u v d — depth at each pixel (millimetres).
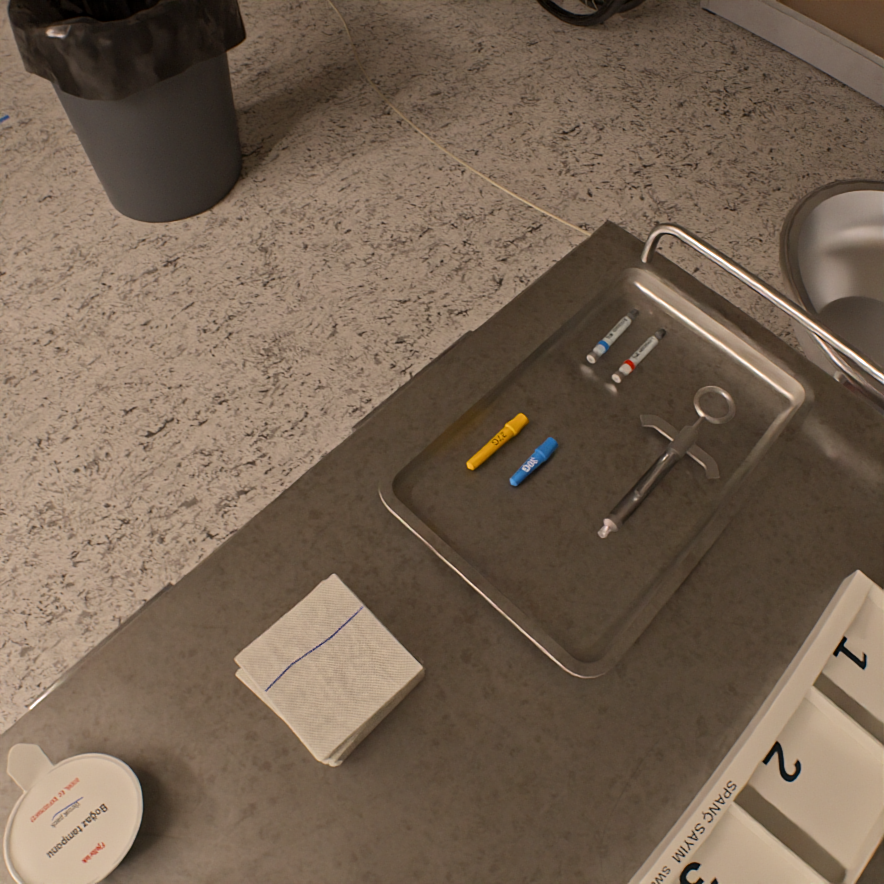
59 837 336
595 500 469
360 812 372
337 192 1891
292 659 374
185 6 1339
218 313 1676
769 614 433
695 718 400
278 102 2097
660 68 2257
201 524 1409
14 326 1650
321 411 1547
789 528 463
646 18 2431
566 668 398
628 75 2224
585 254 582
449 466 479
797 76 2295
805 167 2029
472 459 473
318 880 352
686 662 418
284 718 359
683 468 482
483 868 358
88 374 1582
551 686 410
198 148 1674
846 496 476
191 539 1392
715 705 404
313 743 352
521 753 390
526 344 511
